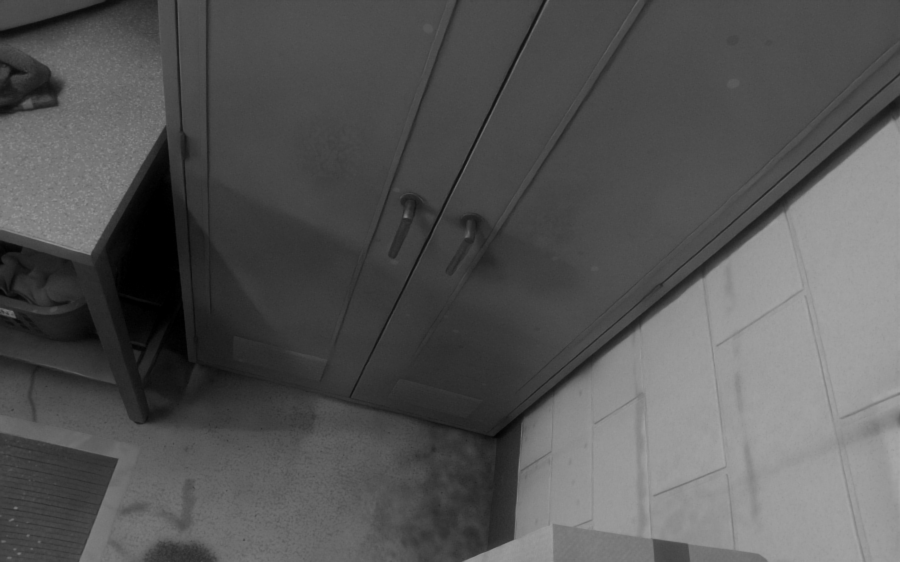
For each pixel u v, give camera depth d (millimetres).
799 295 862
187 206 1115
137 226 1491
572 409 1456
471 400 1651
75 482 1490
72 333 1406
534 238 1059
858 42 690
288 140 943
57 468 1492
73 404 1583
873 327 719
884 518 637
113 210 927
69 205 907
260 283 1301
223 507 1575
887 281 718
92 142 976
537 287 1180
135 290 1577
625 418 1216
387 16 748
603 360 1376
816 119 783
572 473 1364
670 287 1125
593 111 824
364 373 1608
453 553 1699
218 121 929
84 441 1543
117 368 1304
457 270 1168
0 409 1519
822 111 773
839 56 708
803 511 741
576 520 1287
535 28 736
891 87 731
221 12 771
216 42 810
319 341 1489
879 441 668
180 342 1762
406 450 1808
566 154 893
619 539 674
